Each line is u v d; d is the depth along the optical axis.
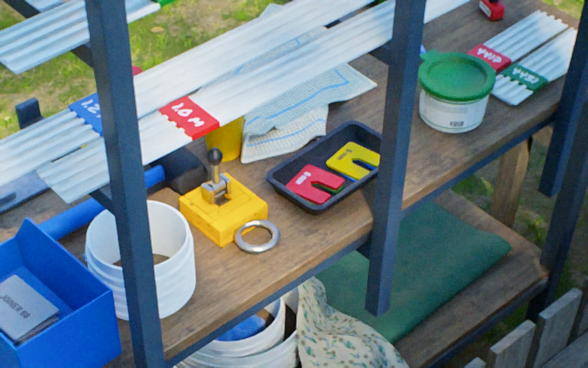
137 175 1.179
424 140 1.766
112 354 1.447
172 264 1.447
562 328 1.686
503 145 1.788
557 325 1.662
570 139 1.879
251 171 1.718
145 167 1.728
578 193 2.146
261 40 1.421
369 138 1.740
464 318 2.216
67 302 1.512
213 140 1.702
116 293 1.470
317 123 1.765
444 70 1.774
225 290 1.540
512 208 2.687
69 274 1.449
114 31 1.040
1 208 1.653
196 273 1.564
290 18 1.456
